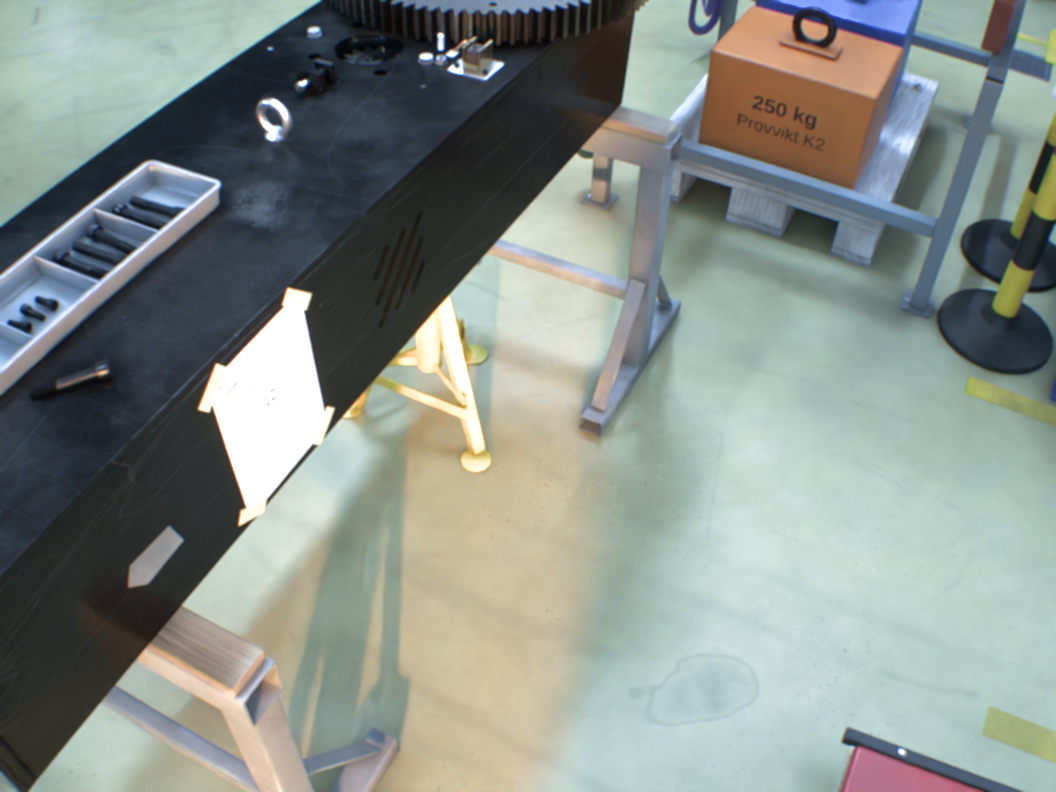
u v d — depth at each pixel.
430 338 1.939
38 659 0.895
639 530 1.906
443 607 1.789
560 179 2.660
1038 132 2.924
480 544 1.881
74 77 3.058
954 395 2.154
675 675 1.703
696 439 2.059
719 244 2.487
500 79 1.358
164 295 1.053
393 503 1.941
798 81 2.268
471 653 1.728
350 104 1.312
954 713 1.649
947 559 1.864
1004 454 2.041
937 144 2.842
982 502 1.956
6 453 0.904
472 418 1.977
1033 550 1.877
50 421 0.932
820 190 2.257
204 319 1.028
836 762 1.594
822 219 2.569
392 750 1.569
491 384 2.154
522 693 1.679
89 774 1.557
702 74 3.064
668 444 2.049
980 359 2.205
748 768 1.589
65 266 1.078
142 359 0.988
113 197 1.137
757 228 2.526
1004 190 2.697
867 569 1.849
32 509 0.862
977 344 2.222
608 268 2.416
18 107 2.942
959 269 2.449
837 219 2.397
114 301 1.047
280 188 1.182
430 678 1.695
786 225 2.532
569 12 1.408
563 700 1.671
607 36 1.619
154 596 1.039
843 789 1.454
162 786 1.550
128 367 0.981
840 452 2.040
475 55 1.349
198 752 1.369
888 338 2.271
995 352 2.206
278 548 1.867
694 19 3.036
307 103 1.314
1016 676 1.694
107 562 0.946
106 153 1.239
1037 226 2.038
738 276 2.406
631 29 1.707
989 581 1.829
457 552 1.868
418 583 1.822
